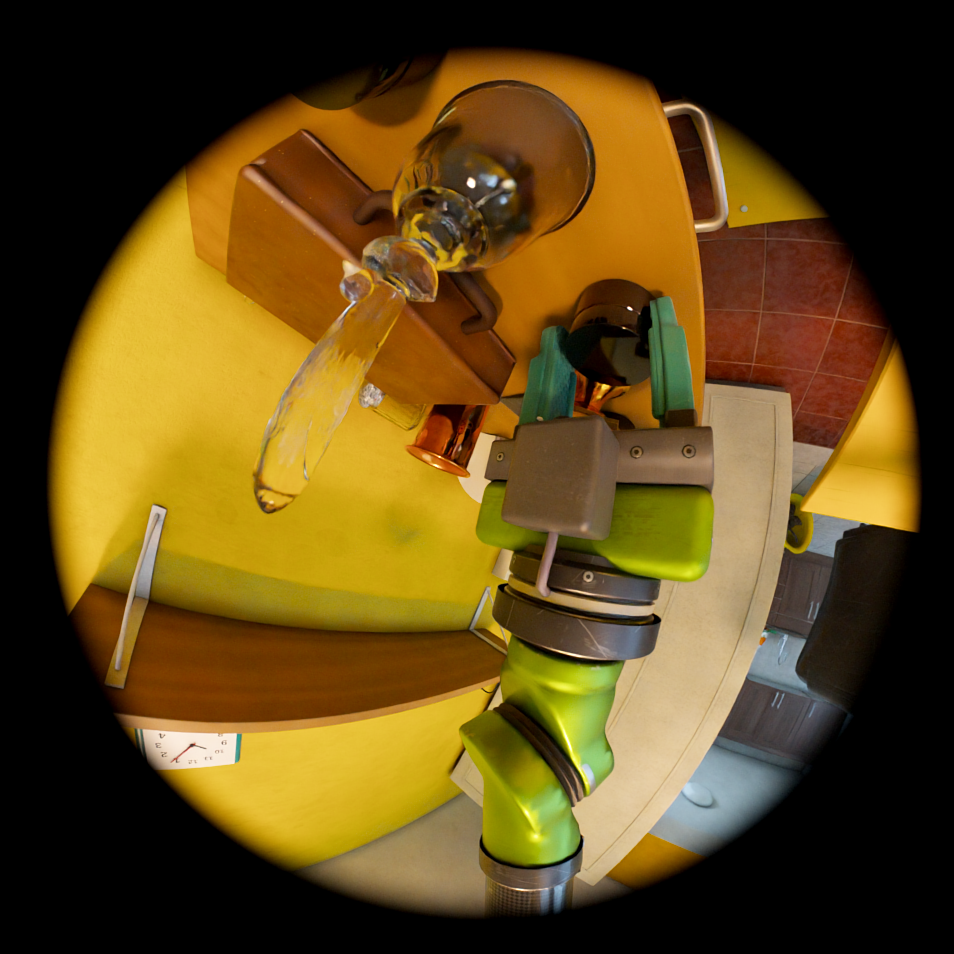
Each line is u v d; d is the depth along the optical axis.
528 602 0.089
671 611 0.707
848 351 0.401
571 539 0.093
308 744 0.397
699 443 0.073
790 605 1.673
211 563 0.274
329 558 0.415
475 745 0.080
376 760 0.550
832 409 0.605
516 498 0.087
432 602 0.612
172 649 0.174
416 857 0.559
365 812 0.536
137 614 0.167
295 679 0.266
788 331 0.521
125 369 0.155
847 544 0.526
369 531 0.465
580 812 0.541
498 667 0.558
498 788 0.072
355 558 0.452
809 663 0.475
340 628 0.445
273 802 0.313
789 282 0.397
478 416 0.305
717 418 0.807
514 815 0.063
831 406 0.600
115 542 0.169
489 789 0.076
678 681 0.605
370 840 0.567
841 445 0.102
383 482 0.470
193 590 0.254
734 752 1.607
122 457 0.171
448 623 0.668
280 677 0.253
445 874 0.502
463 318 0.177
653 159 0.054
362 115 0.058
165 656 0.159
